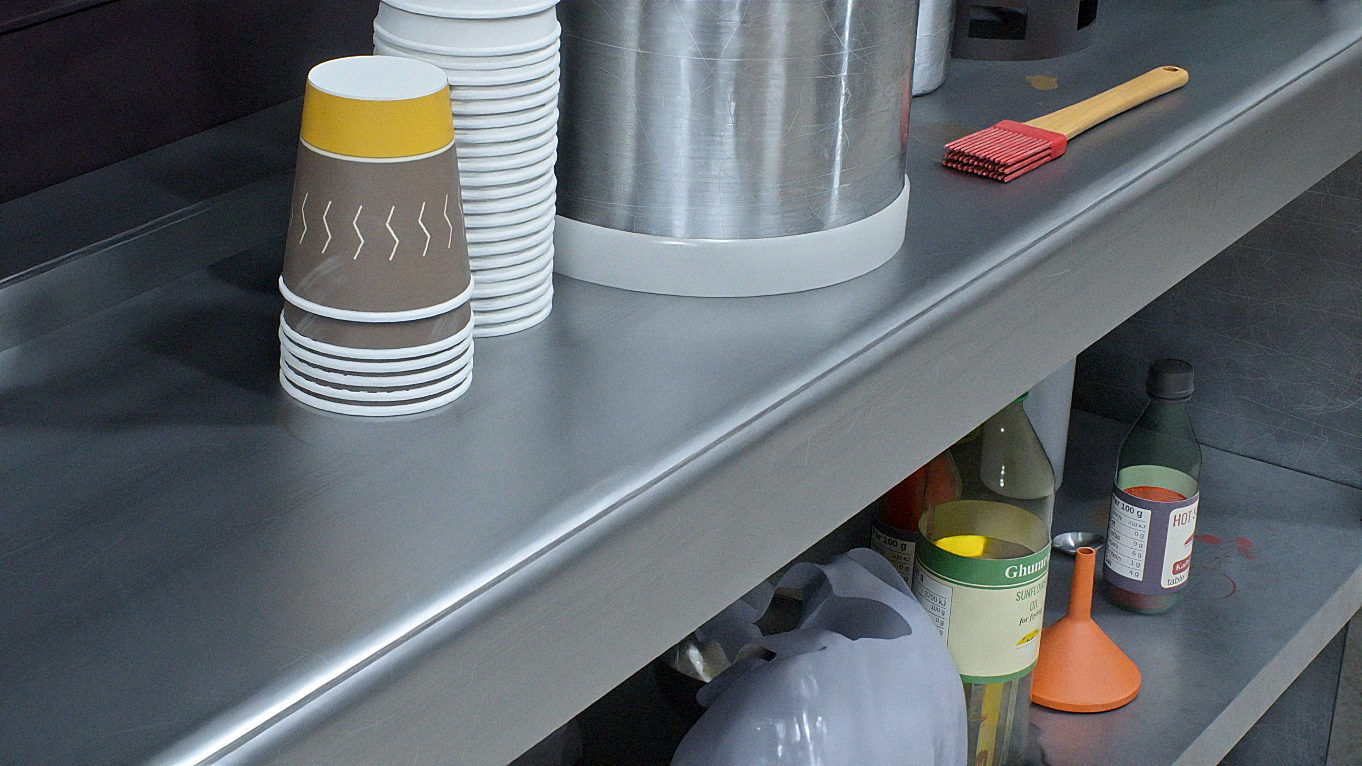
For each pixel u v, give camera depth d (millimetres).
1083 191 1285
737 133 1114
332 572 902
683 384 1056
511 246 1079
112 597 879
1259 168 1454
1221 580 1989
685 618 1025
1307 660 1961
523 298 1092
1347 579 2001
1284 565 2016
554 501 958
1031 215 1250
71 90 1138
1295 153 1499
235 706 822
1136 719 1801
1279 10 1591
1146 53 1497
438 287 1009
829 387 1083
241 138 1207
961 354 1181
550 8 1062
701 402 1041
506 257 1081
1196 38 1529
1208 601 1958
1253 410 2173
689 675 1799
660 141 1116
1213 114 1405
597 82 1116
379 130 981
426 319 1010
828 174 1138
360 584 895
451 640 890
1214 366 2180
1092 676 1808
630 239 1134
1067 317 1275
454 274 1015
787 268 1143
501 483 969
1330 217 2087
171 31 1181
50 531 919
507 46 1046
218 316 1096
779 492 1065
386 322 1004
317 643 858
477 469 978
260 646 855
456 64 1043
